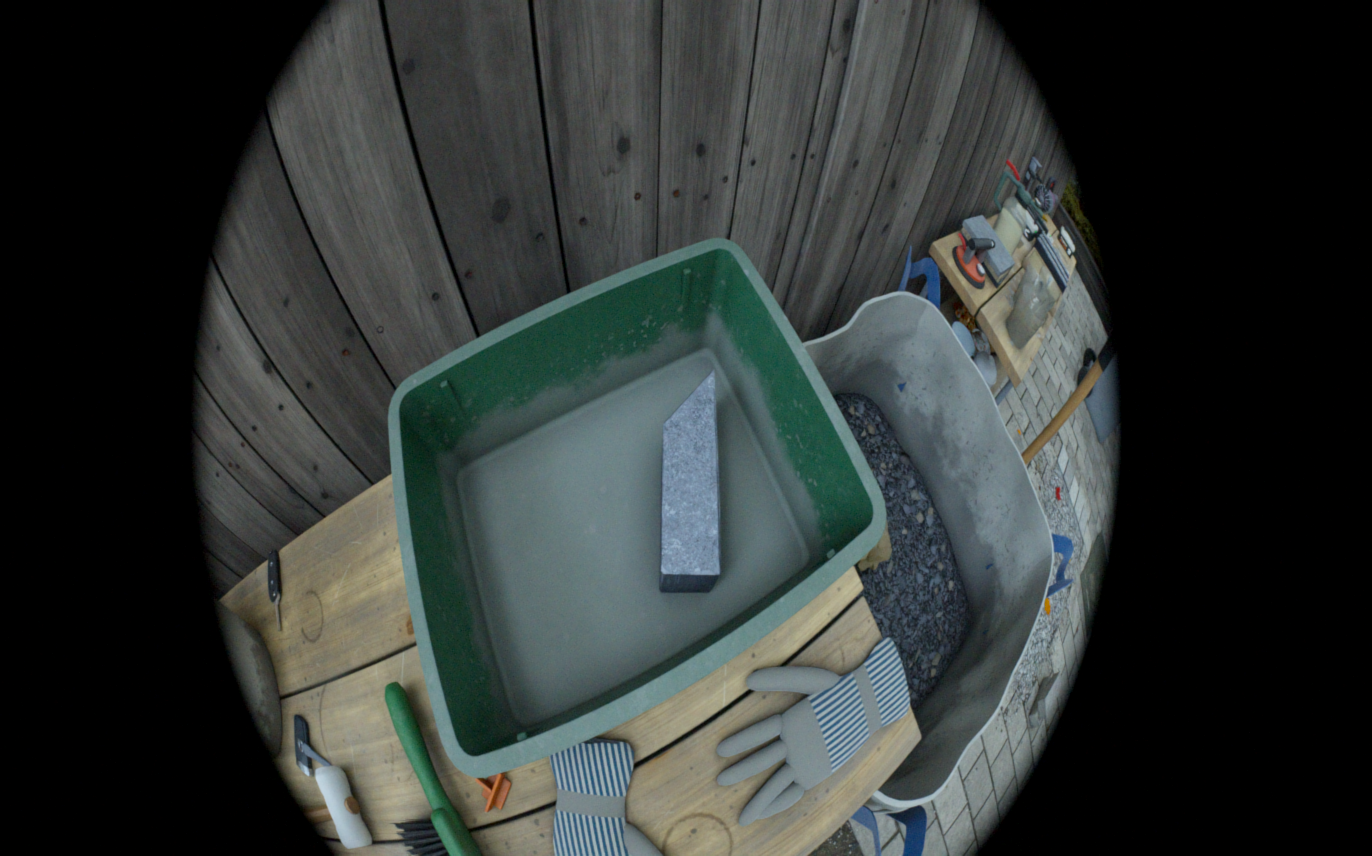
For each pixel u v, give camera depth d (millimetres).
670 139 467
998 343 869
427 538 357
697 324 545
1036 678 957
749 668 424
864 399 1246
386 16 196
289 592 410
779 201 642
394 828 300
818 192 655
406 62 243
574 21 306
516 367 446
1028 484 675
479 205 401
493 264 465
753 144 529
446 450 469
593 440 528
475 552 463
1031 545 672
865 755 369
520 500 493
